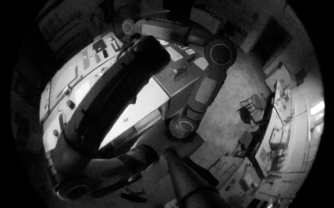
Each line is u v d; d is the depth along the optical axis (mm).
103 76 125
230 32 2191
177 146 581
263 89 2088
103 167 191
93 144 108
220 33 2848
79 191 70
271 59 1864
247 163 727
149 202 1062
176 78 858
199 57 1009
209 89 292
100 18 1671
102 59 934
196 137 606
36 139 723
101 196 975
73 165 76
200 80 304
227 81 2035
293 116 697
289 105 973
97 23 1545
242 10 1546
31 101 698
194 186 82
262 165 663
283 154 506
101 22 1811
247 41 2308
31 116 676
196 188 76
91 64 907
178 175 137
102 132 120
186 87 866
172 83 850
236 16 1933
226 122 1658
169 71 900
